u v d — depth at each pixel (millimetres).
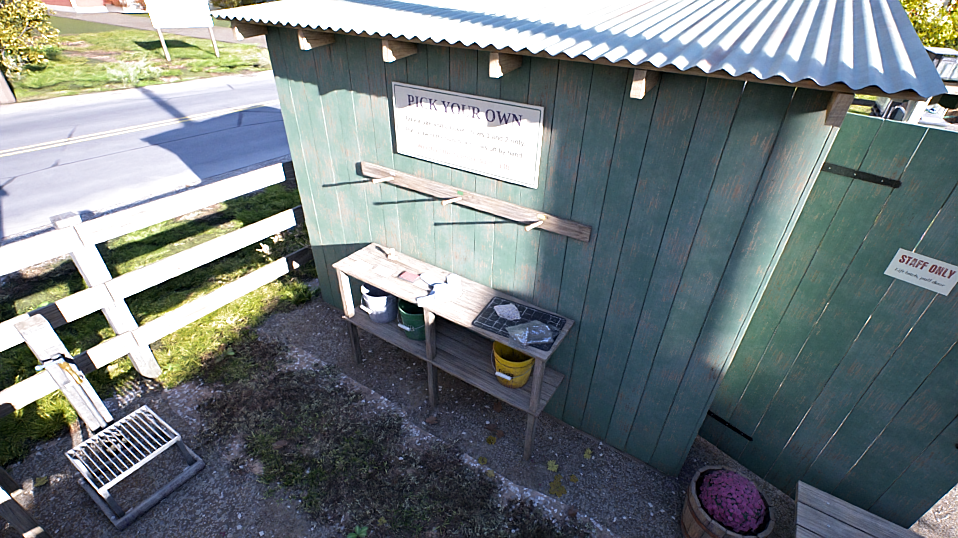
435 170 2470
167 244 4662
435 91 2213
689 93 1632
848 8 2148
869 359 1952
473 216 2474
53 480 2448
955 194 1574
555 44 1666
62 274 4103
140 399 2933
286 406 2921
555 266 2326
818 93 1436
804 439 2300
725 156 1664
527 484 2524
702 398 2208
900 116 7400
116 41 17379
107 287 2649
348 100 2586
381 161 2669
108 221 2544
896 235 1736
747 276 1820
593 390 2587
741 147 1622
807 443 2296
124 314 2795
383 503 2403
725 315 1947
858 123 1705
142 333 2898
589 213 2078
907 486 2016
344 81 2534
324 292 3768
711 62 1449
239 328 3545
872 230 1787
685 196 1808
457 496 2444
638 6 2440
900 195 1685
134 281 2759
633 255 2054
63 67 12379
